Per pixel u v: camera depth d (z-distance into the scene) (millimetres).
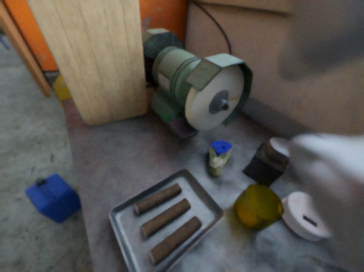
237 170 431
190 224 283
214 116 432
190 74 334
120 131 491
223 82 356
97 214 302
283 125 553
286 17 485
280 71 82
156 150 449
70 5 300
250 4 528
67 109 543
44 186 882
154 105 579
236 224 321
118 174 374
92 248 261
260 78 620
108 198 328
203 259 269
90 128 484
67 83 381
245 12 582
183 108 489
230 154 417
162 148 458
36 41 576
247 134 566
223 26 679
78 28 327
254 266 271
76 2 302
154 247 256
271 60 563
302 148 71
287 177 435
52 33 311
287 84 546
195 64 391
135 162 407
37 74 561
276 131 583
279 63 81
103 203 319
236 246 290
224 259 273
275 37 528
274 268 272
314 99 496
